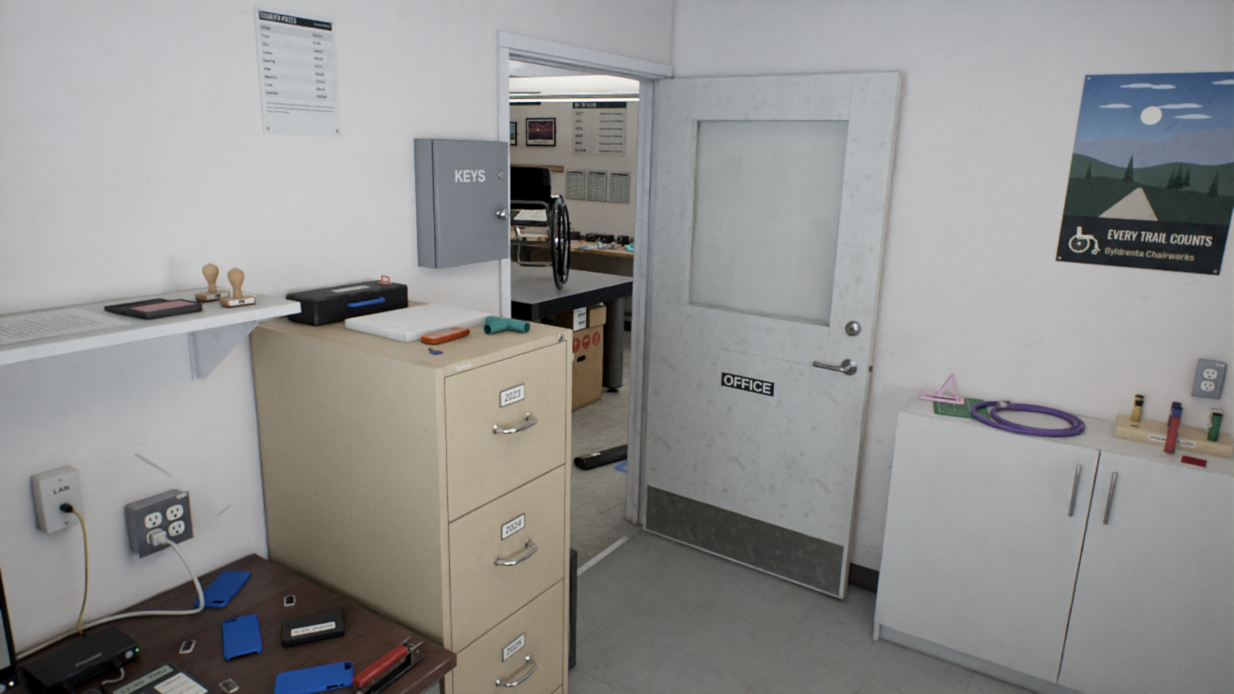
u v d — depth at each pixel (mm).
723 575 3346
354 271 2112
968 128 2739
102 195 1572
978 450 2584
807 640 2916
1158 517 2339
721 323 3267
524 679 1889
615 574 3329
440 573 1653
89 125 1534
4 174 1431
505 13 2439
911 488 2729
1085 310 2648
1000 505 2578
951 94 2748
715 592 3215
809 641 2911
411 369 1584
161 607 1736
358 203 2089
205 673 1527
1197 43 2358
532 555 1916
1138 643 2431
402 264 2248
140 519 1686
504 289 2616
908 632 2833
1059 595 2530
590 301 5195
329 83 1959
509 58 2553
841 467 3075
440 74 2258
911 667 2780
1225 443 2373
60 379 1559
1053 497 2486
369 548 1774
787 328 3100
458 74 2315
